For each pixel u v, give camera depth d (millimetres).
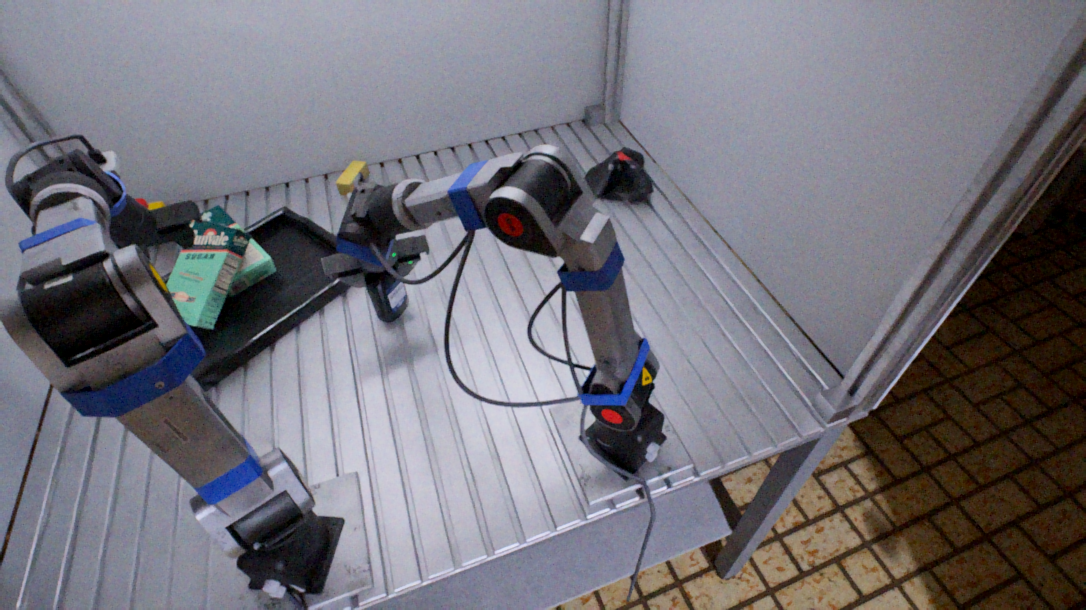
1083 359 1856
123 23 941
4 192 901
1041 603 1372
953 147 601
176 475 775
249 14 995
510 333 942
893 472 1606
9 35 901
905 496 1558
